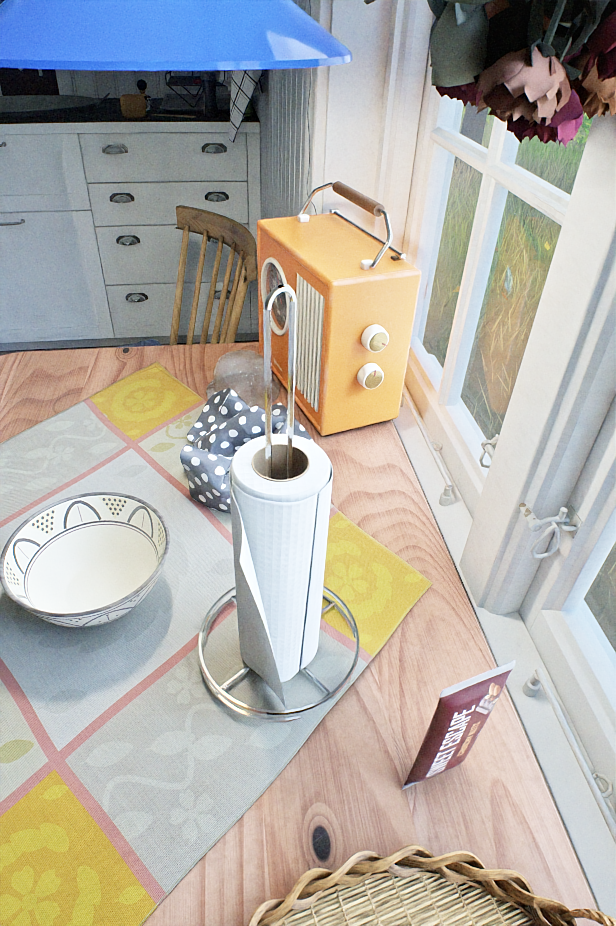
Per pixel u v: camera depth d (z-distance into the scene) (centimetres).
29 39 30.3
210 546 66.1
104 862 41.4
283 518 39.3
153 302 240.5
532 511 52.5
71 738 48.5
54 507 59.3
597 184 38.2
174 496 72.3
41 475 74.4
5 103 227.9
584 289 40.7
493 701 38.9
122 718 50.1
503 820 44.8
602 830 45.7
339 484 75.4
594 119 37.9
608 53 25.2
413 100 80.6
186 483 74.3
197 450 67.3
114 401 88.1
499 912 39.4
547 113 27.1
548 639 56.8
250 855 42.3
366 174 90.1
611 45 24.6
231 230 132.9
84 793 45.1
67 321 241.0
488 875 39.3
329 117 84.1
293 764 47.7
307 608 47.5
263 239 85.1
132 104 196.5
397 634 58.0
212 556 65.0
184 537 67.0
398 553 66.5
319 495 39.7
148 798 45.1
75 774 46.2
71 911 38.9
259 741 49.0
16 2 32.5
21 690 51.6
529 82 26.0
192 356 99.7
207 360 98.8
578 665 52.9
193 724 50.0
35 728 49.0
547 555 52.9
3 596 59.5
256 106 215.9
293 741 49.0
